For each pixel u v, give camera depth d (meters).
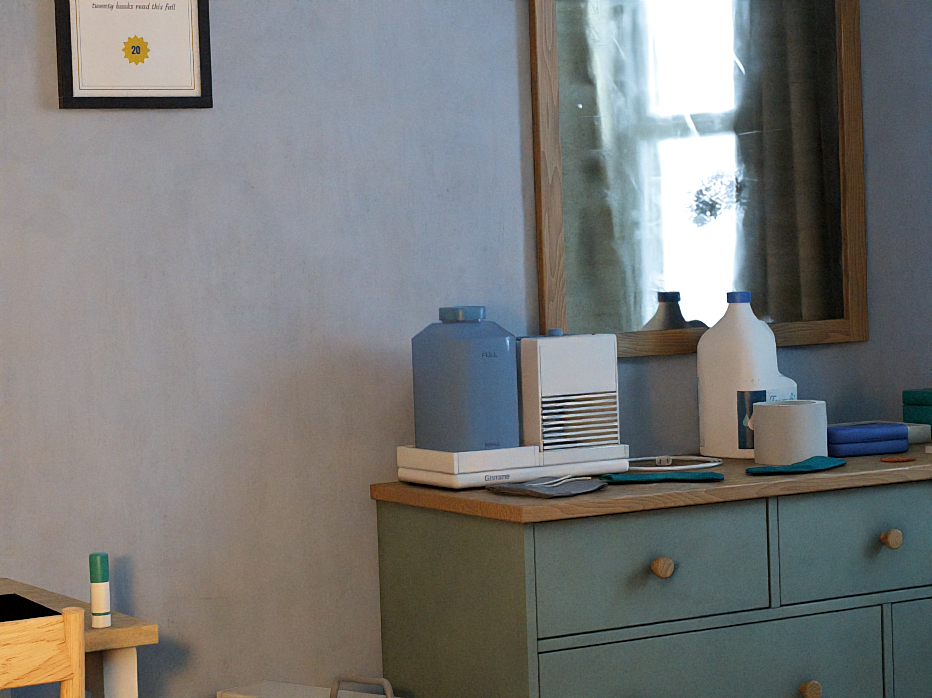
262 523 3.878
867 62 4.502
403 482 3.964
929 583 3.984
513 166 4.107
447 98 4.037
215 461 3.833
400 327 4.001
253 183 3.856
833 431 4.114
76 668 2.568
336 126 3.931
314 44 3.907
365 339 3.968
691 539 3.732
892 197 4.540
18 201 3.655
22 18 3.652
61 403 3.698
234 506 3.852
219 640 3.844
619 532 3.663
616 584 3.662
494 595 3.654
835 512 3.878
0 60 3.635
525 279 4.125
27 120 3.659
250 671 3.873
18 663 2.532
